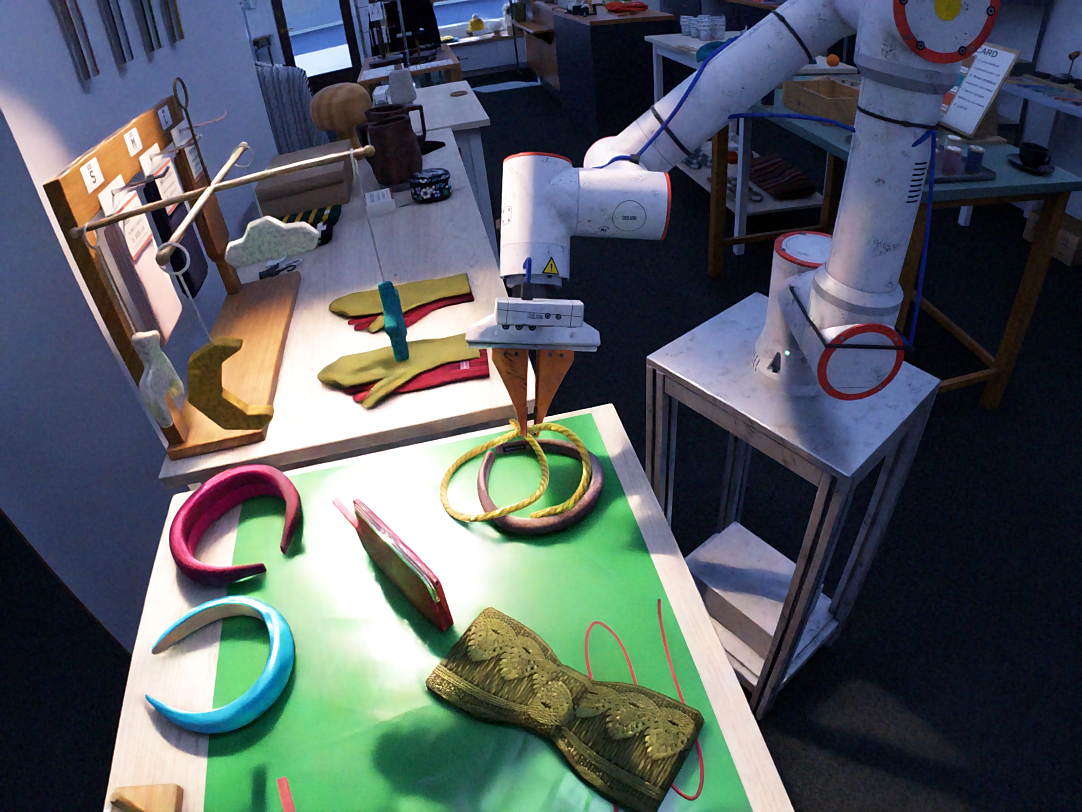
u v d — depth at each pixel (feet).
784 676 3.963
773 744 4.180
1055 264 9.028
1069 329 7.584
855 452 2.732
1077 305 8.034
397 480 2.496
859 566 3.992
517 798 1.525
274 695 1.761
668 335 8.280
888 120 1.872
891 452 3.388
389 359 3.097
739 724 1.617
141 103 3.315
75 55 2.488
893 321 2.347
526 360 2.339
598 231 2.313
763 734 4.253
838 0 1.926
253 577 2.174
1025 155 4.786
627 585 2.019
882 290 2.263
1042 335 7.533
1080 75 8.570
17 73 2.074
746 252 9.897
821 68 7.997
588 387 7.604
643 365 7.832
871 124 1.934
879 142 1.939
